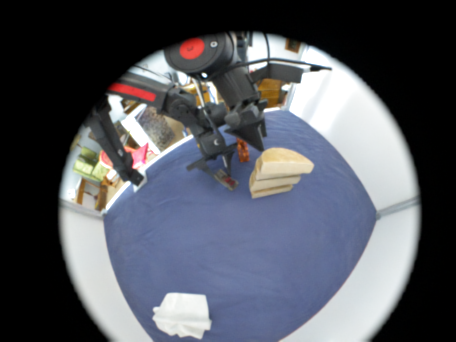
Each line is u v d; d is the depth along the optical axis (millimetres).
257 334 231
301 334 199
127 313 196
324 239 308
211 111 192
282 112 483
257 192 314
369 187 338
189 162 376
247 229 317
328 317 193
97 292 129
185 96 140
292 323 238
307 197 343
